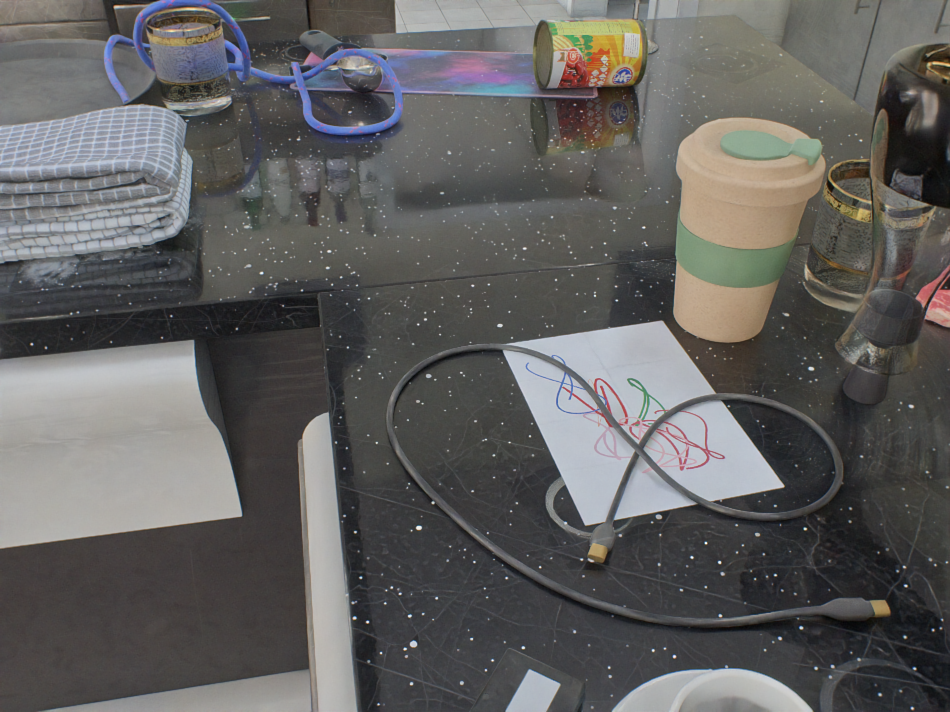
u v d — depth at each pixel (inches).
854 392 23.74
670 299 27.64
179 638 40.26
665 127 38.02
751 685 14.81
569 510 20.70
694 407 23.57
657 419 22.93
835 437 22.71
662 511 20.69
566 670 17.39
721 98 40.61
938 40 93.74
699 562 19.51
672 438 22.61
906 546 19.89
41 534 34.48
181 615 39.37
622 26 39.76
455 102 40.09
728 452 22.22
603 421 23.11
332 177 34.15
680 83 42.06
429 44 46.25
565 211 32.09
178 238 30.45
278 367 32.43
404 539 19.99
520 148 36.29
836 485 21.10
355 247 30.03
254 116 38.74
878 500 20.99
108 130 30.85
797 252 29.91
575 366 24.93
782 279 28.58
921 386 24.34
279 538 37.65
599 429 22.87
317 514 23.03
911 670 17.43
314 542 22.51
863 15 105.67
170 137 30.84
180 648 40.68
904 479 21.54
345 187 33.50
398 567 19.36
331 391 24.06
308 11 93.12
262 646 41.67
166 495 34.49
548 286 28.19
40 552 35.64
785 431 22.88
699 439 22.59
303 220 31.48
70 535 34.77
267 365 32.29
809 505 20.63
